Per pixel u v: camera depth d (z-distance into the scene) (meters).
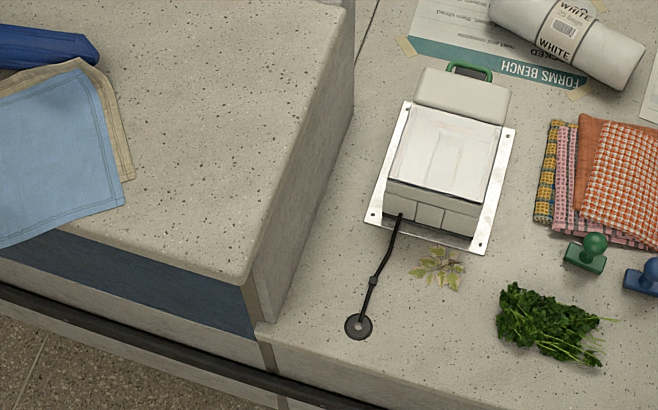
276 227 0.941
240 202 0.792
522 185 1.204
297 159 0.951
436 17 1.348
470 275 1.140
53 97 0.848
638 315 1.109
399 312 1.117
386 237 1.168
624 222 1.140
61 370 1.837
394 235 1.140
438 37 1.329
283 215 0.961
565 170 1.188
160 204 0.793
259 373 1.365
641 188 1.166
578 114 1.259
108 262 1.109
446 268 1.142
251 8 0.902
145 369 1.838
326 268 1.148
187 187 0.801
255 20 0.894
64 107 0.843
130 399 1.806
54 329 1.683
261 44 0.879
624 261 1.146
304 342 1.100
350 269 1.147
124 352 1.640
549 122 1.253
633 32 1.333
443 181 1.108
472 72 1.216
